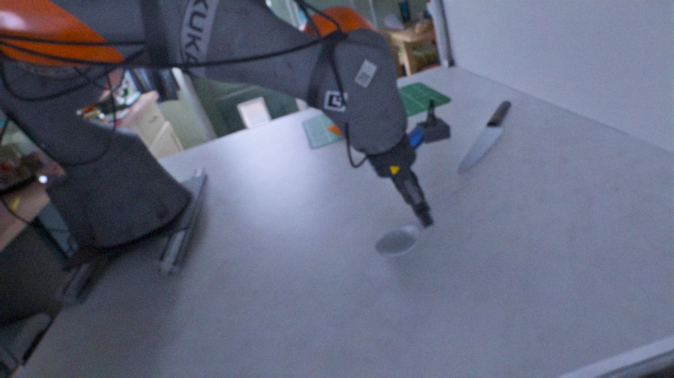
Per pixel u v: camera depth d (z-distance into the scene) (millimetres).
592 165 725
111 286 830
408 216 749
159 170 936
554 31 890
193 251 859
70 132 801
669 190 615
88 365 642
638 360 432
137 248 944
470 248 628
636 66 708
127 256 923
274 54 401
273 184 1039
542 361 442
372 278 632
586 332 456
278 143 1302
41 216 1219
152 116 2398
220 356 580
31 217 1157
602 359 426
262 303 653
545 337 465
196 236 913
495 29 1132
